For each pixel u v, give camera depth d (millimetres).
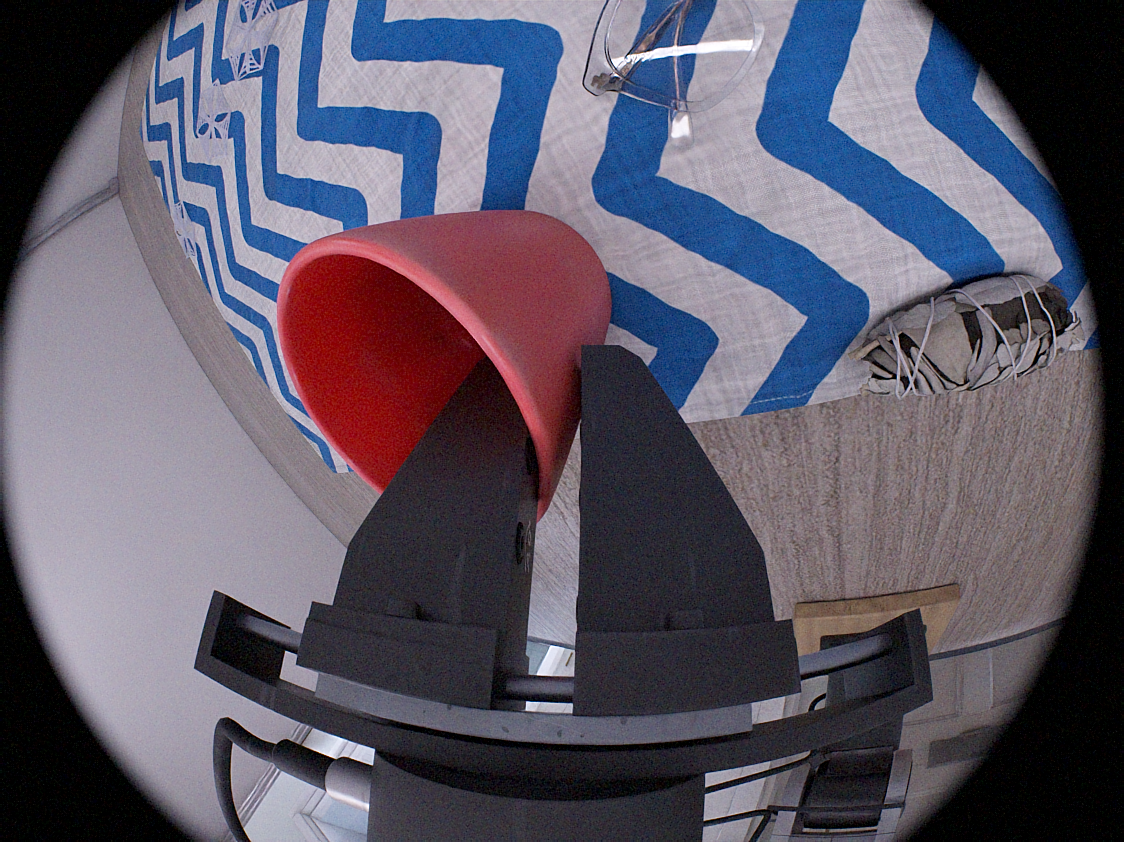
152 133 210
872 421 142
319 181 184
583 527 71
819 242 113
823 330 131
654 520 71
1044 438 87
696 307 151
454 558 69
